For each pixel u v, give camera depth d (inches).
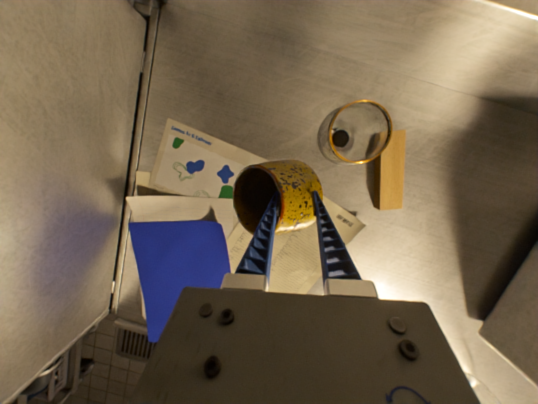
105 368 66.45
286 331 3.32
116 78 12.62
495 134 14.26
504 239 15.88
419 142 14.62
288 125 14.81
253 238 5.94
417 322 3.27
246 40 13.75
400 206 14.74
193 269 17.73
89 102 11.39
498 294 16.94
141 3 13.67
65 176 11.29
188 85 14.55
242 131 15.07
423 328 3.19
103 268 16.58
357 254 16.78
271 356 3.06
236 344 3.22
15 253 9.98
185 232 16.98
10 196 9.12
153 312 18.87
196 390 2.81
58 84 9.66
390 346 3.04
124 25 12.10
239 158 15.49
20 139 8.87
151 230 17.10
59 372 53.83
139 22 13.06
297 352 3.07
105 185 14.25
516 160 14.57
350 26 10.79
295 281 17.55
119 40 12.07
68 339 15.10
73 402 70.70
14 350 11.35
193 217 16.70
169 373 2.99
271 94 14.41
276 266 17.28
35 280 11.35
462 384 2.64
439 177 15.09
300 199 7.73
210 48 13.96
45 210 10.77
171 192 16.33
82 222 13.28
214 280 17.84
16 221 9.63
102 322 62.34
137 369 65.86
